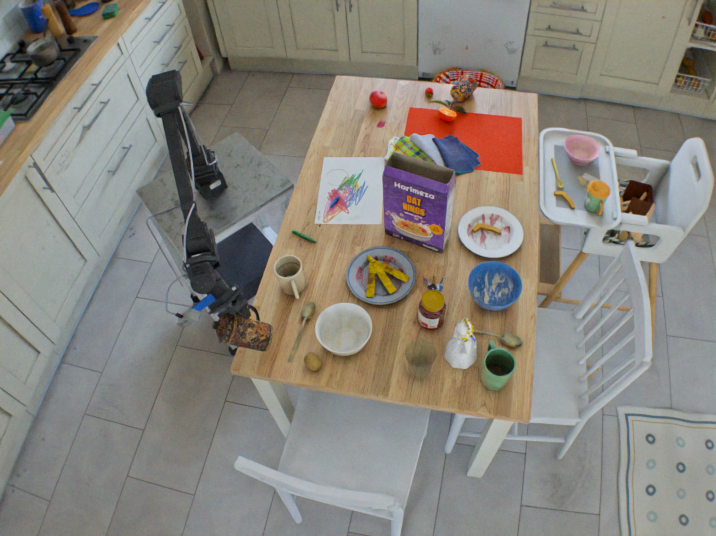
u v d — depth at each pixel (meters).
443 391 1.394
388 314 1.535
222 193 1.859
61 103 2.023
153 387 2.280
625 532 1.776
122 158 2.511
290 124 3.153
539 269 2.123
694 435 1.946
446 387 1.399
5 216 1.880
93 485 2.046
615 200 1.716
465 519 1.884
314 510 1.949
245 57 3.418
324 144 1.944
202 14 3.128
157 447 2.127
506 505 1.897
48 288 2.182
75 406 2.251
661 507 1.810
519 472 1.961
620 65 2.810
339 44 3.125
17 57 2.264
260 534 1.911
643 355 1.275
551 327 1.791
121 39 2.384
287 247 1.696
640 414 2.021
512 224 1.657
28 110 1.967
